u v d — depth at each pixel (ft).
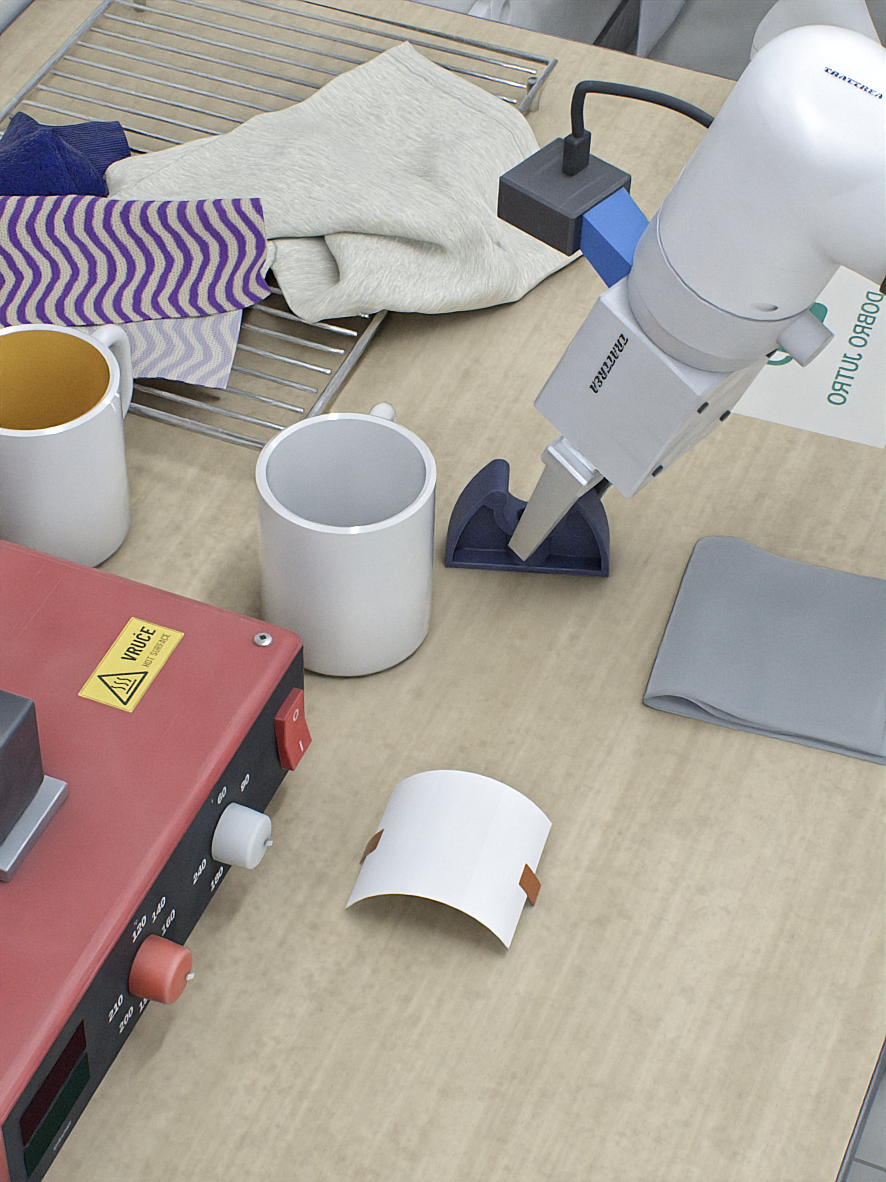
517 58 5.206
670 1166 3.385
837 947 3.646
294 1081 3.463
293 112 4.883
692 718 3.948
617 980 3.595
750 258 3.363
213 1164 3.369
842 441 4.409
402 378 4.495
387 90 4.963
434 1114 3.432
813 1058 3.512
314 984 3.577
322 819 3.787
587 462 3.814
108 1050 3.387
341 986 3.576
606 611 4.105
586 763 3.877
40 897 3.331
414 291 4.495
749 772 3.873
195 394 4.450
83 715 3.556
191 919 3.557
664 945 3.640
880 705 3.959
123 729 3.540
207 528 4.215
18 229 4.487
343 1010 3.547
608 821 3.798
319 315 4.455
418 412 4.432
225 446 4.358
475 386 4.485
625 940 3.645
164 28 5.110
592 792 3.837
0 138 4.965
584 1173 3.374
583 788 3.842
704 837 3.782
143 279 4.498
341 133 4.848
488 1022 3.539
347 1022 3.533
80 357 4.091
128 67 5.147
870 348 4.587
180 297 4.489
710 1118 3.440
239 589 4.118
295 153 4.650
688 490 4.311
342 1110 3.433
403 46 5.054
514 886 3.650
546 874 3.725
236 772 3.558
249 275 4.477
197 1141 3.393
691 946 3.641
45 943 3.279
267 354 4.413
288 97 4.957
